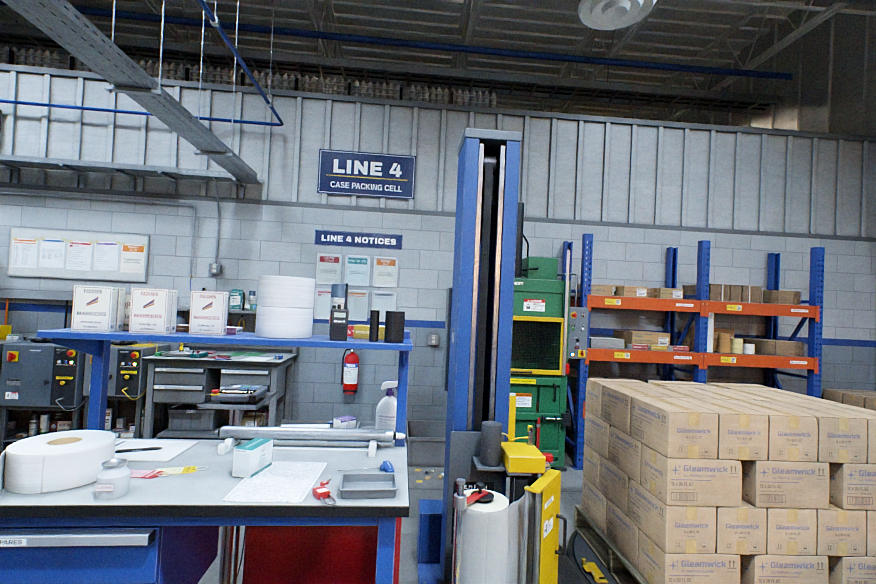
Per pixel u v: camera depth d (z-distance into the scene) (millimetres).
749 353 4578
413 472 4038
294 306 1580
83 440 1403
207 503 1248
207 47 6105
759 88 7228
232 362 4016
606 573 2485
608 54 6433
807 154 5302
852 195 5337
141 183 4663
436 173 4942
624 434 2449
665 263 5103
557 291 4293
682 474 2057
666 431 2074
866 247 5304
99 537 1229
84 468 1329
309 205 4793
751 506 2094
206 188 4732
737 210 5190
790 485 2097
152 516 1228
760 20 6846
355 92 5461
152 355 4259
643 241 5087
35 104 4496
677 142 5176
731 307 4488
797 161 5290
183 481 1387
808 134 5275
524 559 1942
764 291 4685
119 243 4614
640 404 2303
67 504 1214
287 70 6580
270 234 4753
